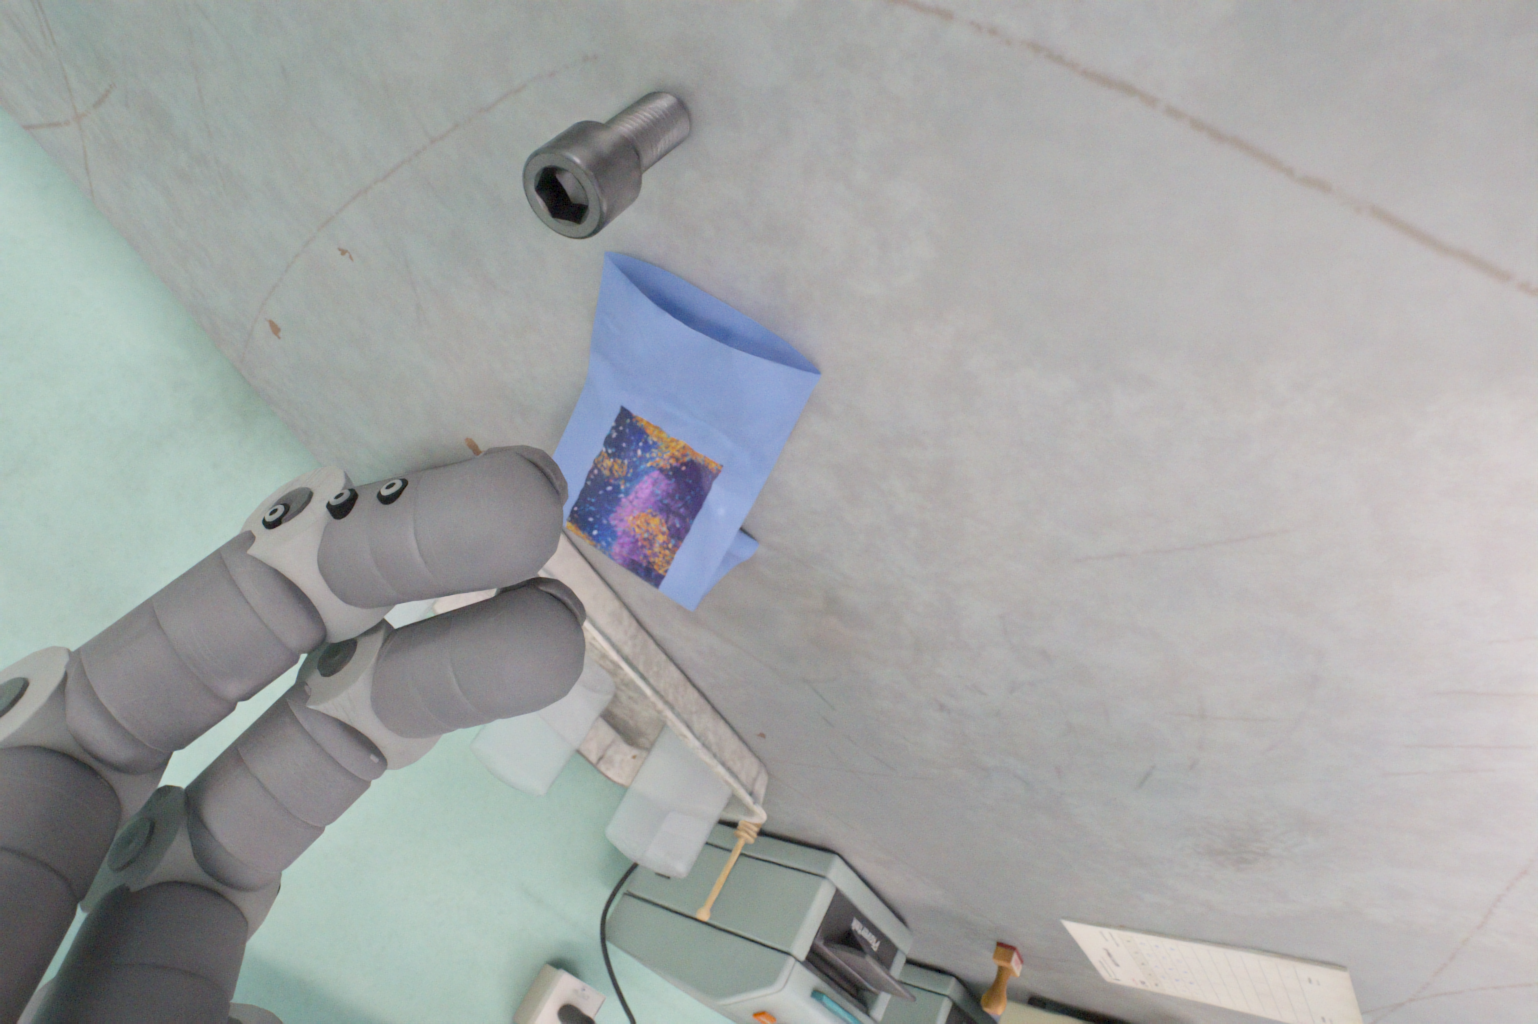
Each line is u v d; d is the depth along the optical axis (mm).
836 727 525
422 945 671
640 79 250
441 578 79
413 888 672
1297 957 476
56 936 62
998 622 369
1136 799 424
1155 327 231
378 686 86
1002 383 274
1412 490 222
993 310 255
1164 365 238
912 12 198
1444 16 145
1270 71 167
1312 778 340
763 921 680
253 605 78
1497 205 162
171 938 71
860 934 720
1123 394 253
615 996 831
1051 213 222
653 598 511
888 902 768
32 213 483
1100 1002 731
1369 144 167
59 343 494
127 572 521
